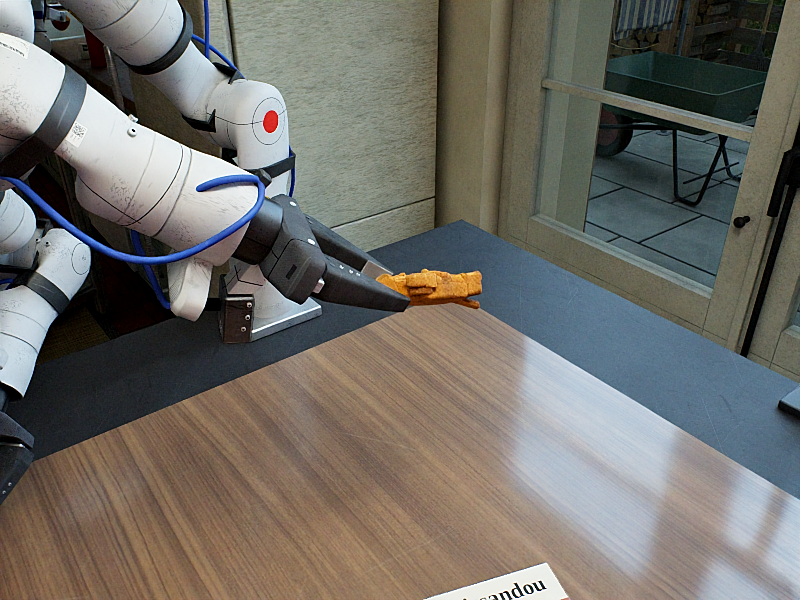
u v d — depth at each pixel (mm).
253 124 880
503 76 1754
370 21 1654
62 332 2650
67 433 841
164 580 659
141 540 699
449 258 1222
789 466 784
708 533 701
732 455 800
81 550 689
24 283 777
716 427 841
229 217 495
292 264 510
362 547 689
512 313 1065
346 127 1734
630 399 882
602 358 964
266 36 1517
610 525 710
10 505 740
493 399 884
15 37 431
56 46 2761
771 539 694
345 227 1860
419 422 848
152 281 535
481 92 1757
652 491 749
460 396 890
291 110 1625
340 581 656
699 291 1508
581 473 773
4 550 690
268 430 838
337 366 947
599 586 649
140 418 859
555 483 760
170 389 913
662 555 678
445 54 1821
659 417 852
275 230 525
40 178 4054
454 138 1896
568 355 970
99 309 2728
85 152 441
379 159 1836
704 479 763
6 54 413
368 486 759
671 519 716
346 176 1794
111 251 466
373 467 783
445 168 1968
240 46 1491
